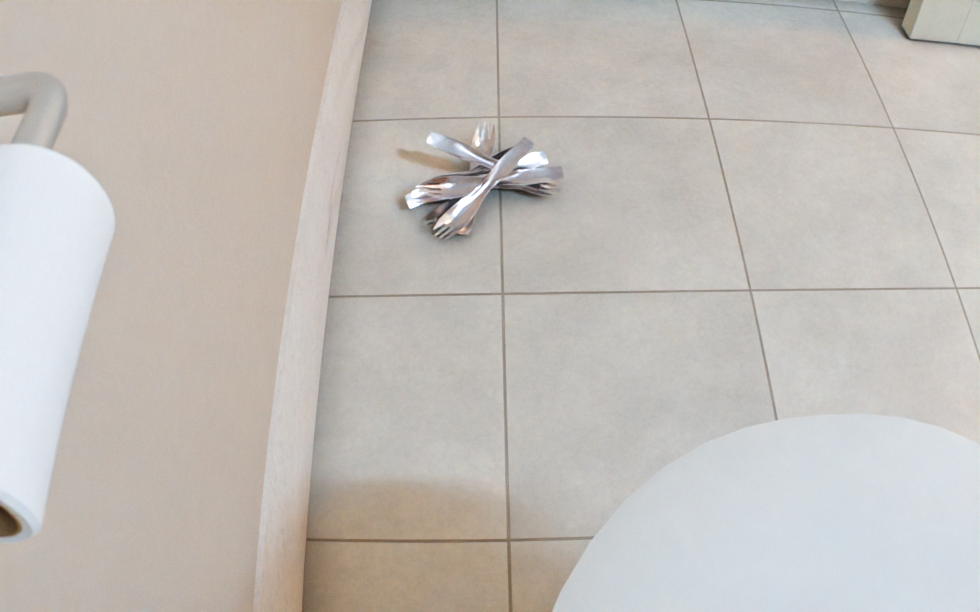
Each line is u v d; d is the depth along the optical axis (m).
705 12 1.362
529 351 0.983
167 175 0.526
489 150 1.138
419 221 1.089
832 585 0.391
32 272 0.193
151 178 0.498
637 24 1.334
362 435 0.919
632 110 1.214
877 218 1.110
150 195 0.497
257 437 0.740
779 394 0.954
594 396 0.951
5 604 0.300
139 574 0.453
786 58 1.300
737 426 0.931
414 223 1.087
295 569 0.793
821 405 0.946
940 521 0.409
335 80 1.084
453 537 0.855
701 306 1.022
